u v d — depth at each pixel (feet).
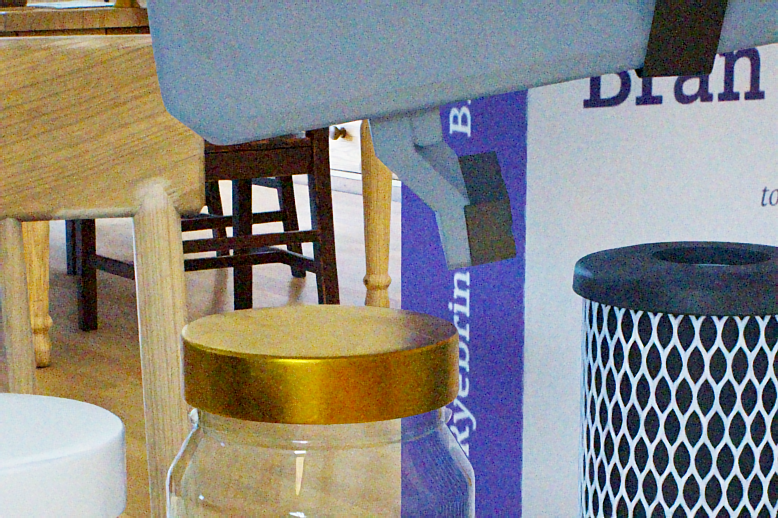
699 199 1.945
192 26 1.254
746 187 1.971
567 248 1.882
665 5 1.274
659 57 1.309
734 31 1.307
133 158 3.054
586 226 1.887
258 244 15.271
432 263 1.999
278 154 15.314
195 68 1.273
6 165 3.004
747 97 1.949
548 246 1.871
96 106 3.024
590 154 1.873
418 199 2.008
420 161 1.371
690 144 1.927
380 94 1.303
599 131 1.873
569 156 1.862
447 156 1.423
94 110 3.025
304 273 18.607
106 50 3.009
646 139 1.901
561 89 1.844
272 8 1.254
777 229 2.001
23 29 14.079
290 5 1.255
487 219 1.414
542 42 1.294
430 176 1.381
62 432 1.275
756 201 1.980
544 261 1.873
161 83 1.285
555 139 1.851
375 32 1.274
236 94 1.289
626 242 1.913
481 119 1.895
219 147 15.035
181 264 3.096
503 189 1.414
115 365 14.988
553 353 1.898
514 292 1.885
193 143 3.069
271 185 18.530
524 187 1.850
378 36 1.276
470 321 1.953
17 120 2.994
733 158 1.956
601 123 1.872
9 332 3.032
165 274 3.072
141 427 13.185
